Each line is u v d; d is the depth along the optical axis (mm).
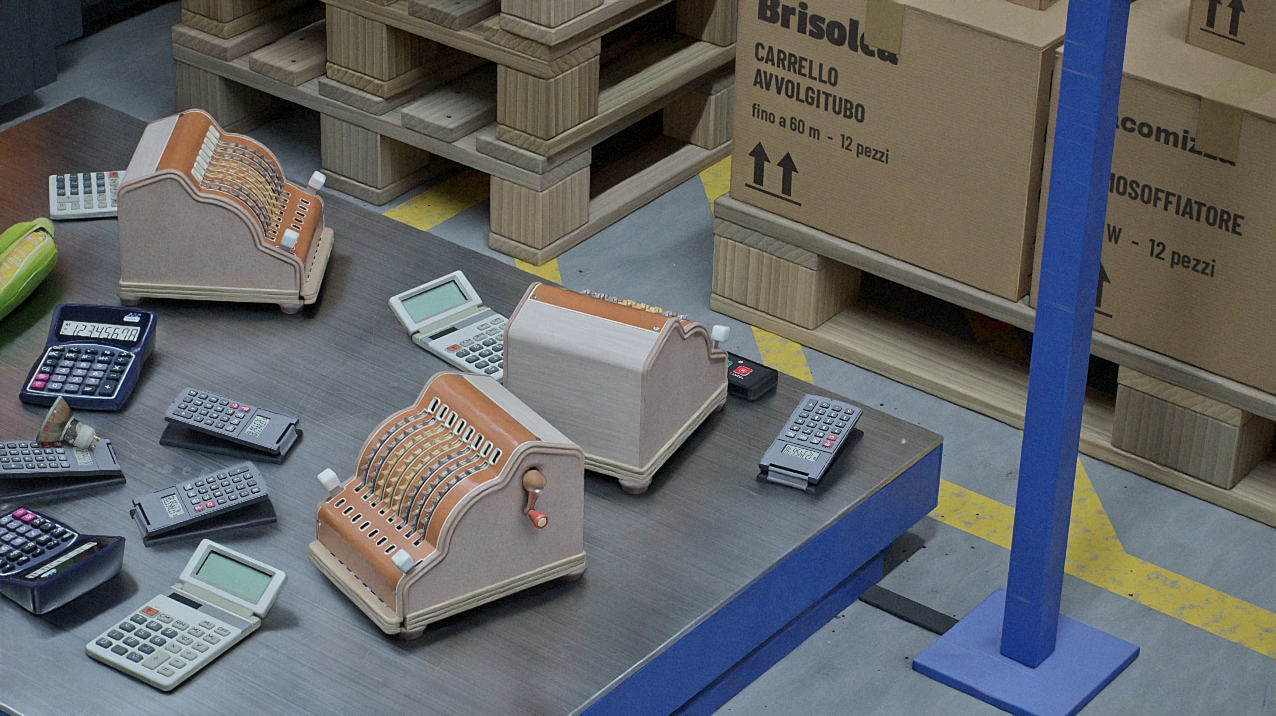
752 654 2806
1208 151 2957
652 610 2690
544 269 3527
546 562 2697
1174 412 3096
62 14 3889
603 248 3578
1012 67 3066
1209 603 2950
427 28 3497
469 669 2605
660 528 2808
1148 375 3099
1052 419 2695
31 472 2813
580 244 3586
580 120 3489
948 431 3227
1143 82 2975
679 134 3787
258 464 2890
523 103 3448
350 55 3598
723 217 3381
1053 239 2616
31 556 2708
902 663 2851
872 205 3254
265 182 3176
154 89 3941
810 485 2870
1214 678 2841
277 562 2743
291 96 3677
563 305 2856
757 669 2817
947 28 3099
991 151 3124
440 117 3550
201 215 3100
